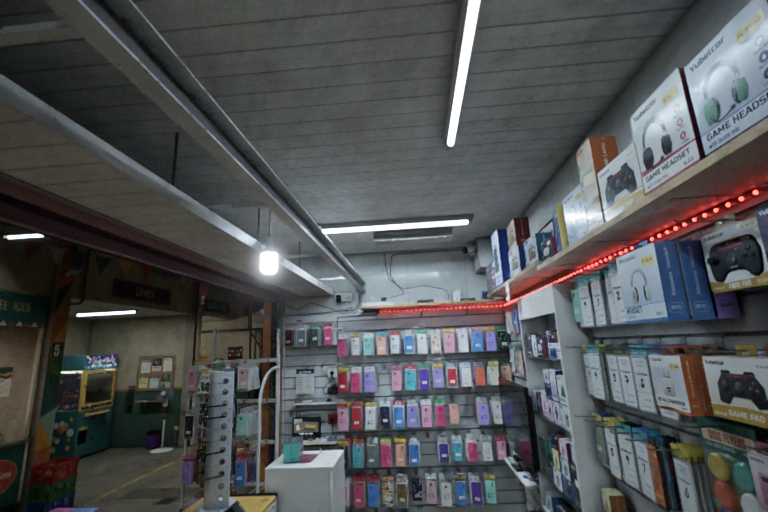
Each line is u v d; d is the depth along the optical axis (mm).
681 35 1149
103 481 5977
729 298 990
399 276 3767
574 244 1466
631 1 1080
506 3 1068
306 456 2444
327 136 1695
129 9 693
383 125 1631
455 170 2089
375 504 3163
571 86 1434
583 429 1752
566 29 1168
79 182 1136
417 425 3274
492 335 3371
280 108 1484
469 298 3402
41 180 1113
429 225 2835
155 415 8246
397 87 1395
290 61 1245
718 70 771
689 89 851
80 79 1281
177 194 1315
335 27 1121
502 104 1524
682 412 1007
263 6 1042
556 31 1174
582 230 1435
